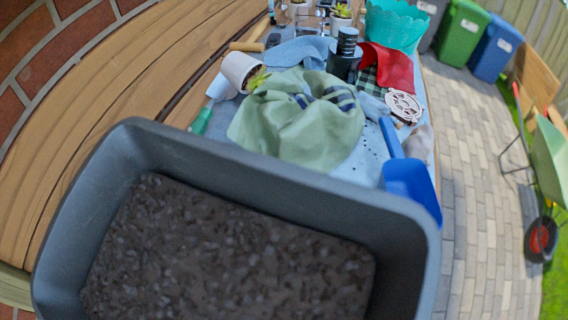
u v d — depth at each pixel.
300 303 0.178
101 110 0.275
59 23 0.161
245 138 0.323
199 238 0.212
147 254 0.202
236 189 0.234
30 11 0.098
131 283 0.182
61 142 0.210
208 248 0.207
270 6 0.591
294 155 0.298
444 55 2.023
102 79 0.258
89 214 0.200
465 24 1.558
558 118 1.349
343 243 0.212
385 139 0.309
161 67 0.381
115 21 0.266
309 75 0.364
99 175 0.212
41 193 0.181
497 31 1.375
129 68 0.305
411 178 0.297
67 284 0.155
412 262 0.156
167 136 0.210
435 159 0.337
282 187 0.194
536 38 1.288
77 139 0.240
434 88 1.815
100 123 0.279
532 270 0.768
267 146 0.346
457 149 1.406
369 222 0.187
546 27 1.028
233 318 0.168
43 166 0.182
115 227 0.220
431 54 2.217
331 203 0.185
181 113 0.414
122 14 0.270
